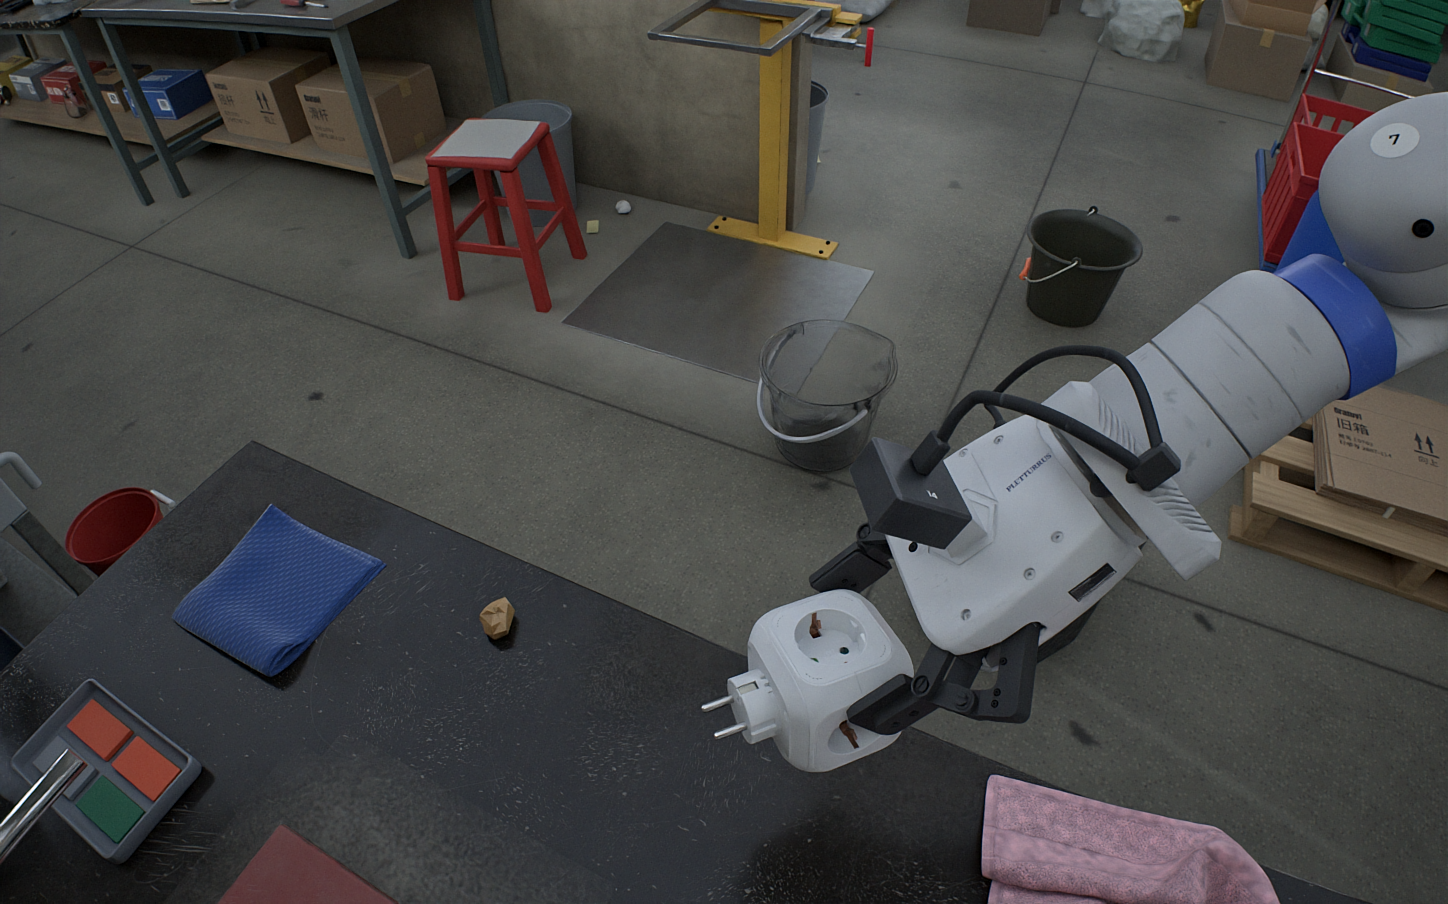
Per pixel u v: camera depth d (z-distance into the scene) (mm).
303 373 2234
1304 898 523
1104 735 1434
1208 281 2418
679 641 695
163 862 567
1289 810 1311
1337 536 1720
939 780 604
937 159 3001
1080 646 1564
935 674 376
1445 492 1565
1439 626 1541
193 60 3466
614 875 564
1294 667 1503
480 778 616
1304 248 1872
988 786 595
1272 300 305
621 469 1936
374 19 2837
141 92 2742
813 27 1931
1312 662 1508
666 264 2542
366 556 765
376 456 1994
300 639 697
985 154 3025
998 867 540
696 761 621
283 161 3225
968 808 588
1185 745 1410
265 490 834
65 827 582
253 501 824
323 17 2029
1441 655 1493
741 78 2371
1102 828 567
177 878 559
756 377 2149
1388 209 269
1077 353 347
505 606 699
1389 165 267
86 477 1978
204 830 585
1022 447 380
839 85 3522
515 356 2252
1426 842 1240
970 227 2654
